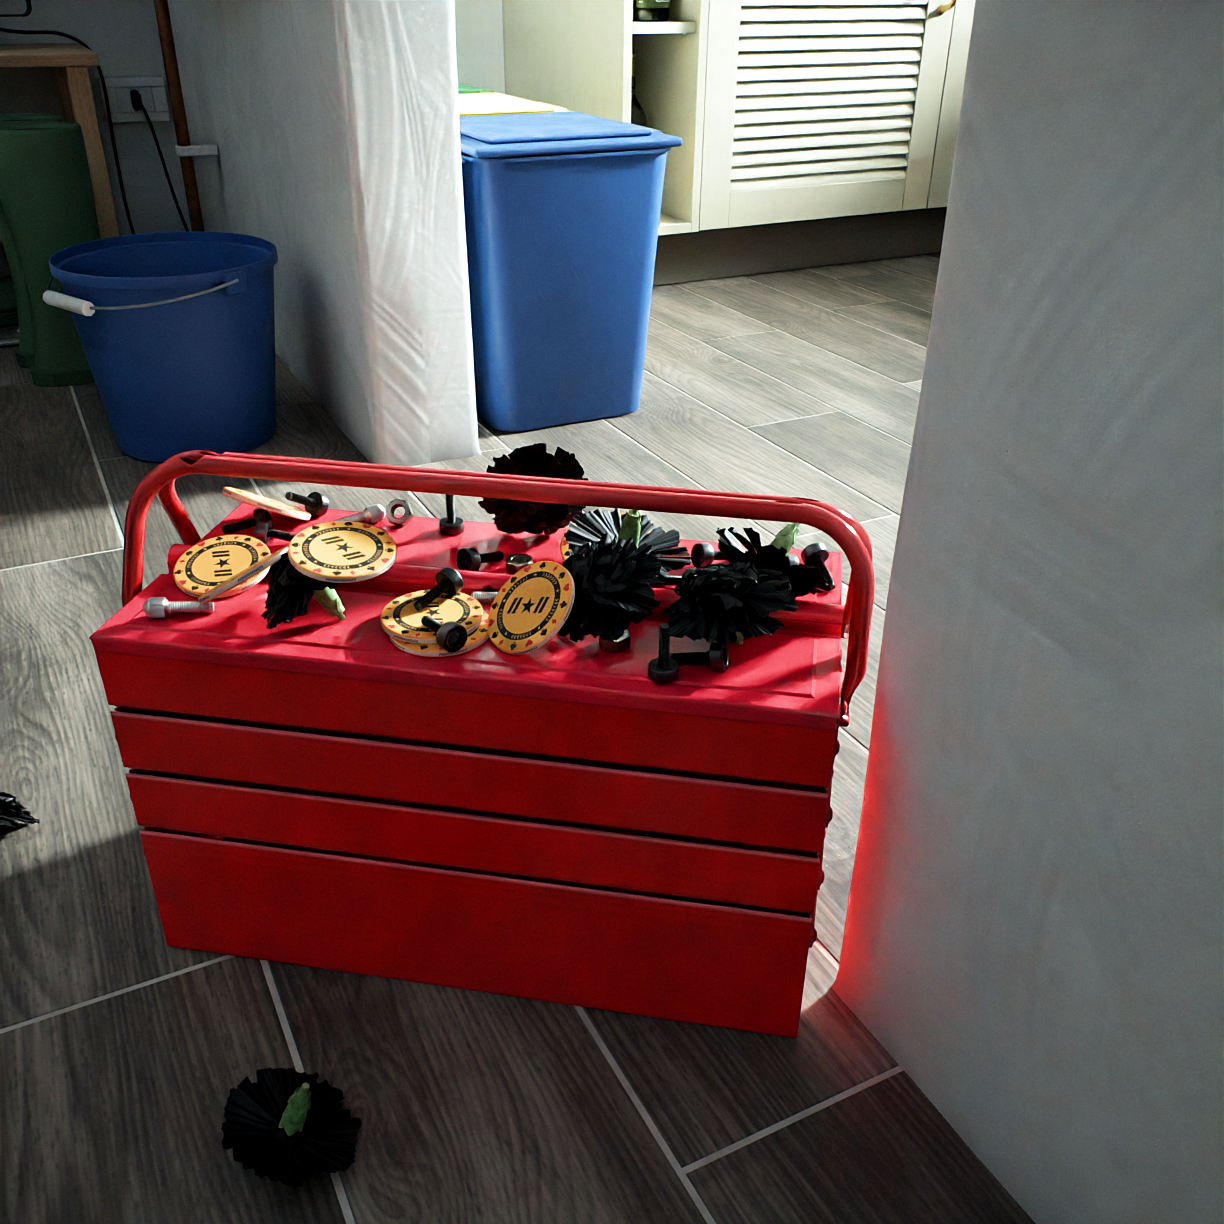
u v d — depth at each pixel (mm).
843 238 2623
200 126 2167
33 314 1800
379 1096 694
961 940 628
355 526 676
